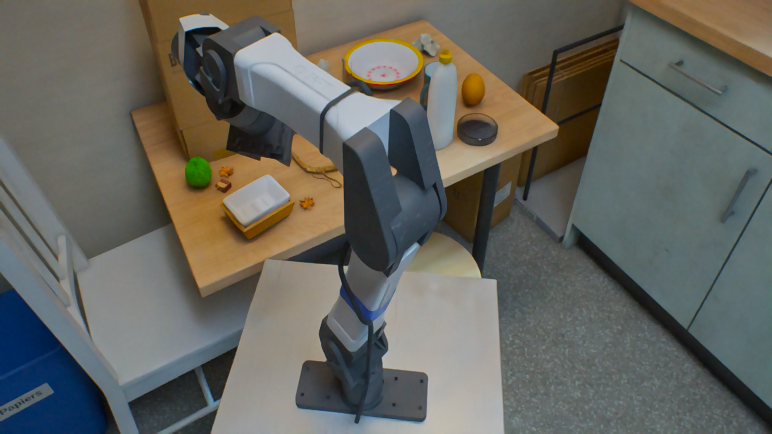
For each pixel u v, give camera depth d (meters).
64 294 1.208
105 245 1.595
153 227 1.646
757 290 1.463
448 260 1.469
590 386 1.729
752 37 1.295
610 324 1.884
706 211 1.524
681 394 1.708
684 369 1.766
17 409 1.387
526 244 2.134
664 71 1.504
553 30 2.097
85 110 1.360
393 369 0.851
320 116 0.519
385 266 0.527
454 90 1.217
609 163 1.781
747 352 1.548
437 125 1.247
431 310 0.938
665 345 1.826
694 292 1.644
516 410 1.677
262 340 0.901
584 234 2.091
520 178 2.271
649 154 1.633
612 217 1.843
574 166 2.387
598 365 1.778
